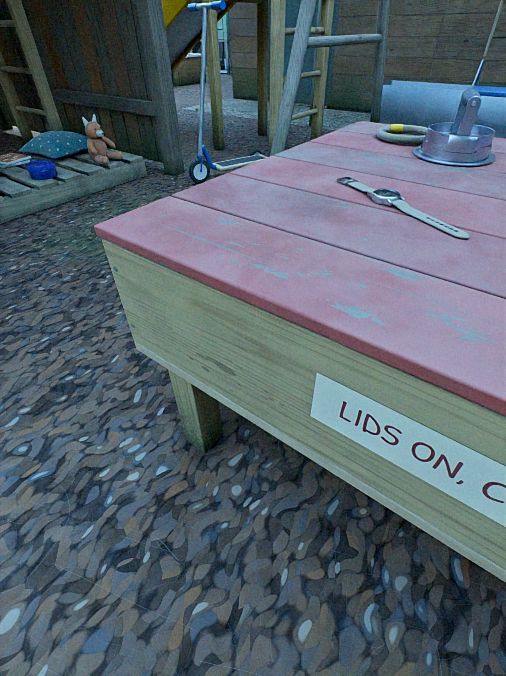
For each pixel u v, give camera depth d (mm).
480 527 323
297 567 601
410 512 377
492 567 343
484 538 328
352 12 3292
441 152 634
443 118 2877
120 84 2098
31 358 986
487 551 335
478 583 582
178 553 618
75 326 1090
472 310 313
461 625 541
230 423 819
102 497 693
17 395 887
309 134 2969
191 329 448
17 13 2082
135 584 585
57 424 821
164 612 556
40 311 1149
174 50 2827
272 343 363
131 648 524
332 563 605
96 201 1870
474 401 254
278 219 463
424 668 505
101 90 2221
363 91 3579
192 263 379
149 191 1976
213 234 431
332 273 361
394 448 335
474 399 253
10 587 583
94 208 1798
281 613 554
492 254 388
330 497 689
